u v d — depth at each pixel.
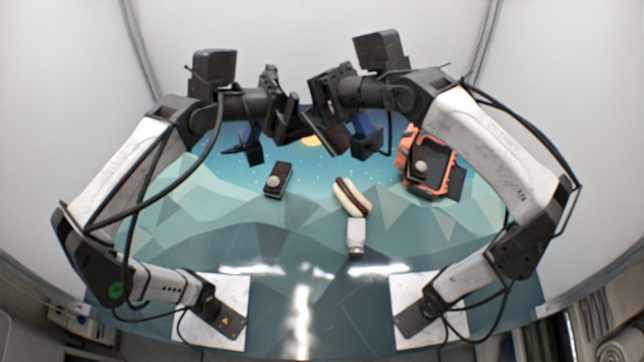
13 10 0.232
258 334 0.557
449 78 0.322
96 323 0.971
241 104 0.409
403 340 0.537
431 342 0.528
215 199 0.807
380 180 0.857
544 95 0.593
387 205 0.796
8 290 0.639
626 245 0.301
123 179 0.234
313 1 0.787
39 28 0.339
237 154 0.932
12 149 0.329
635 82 0.258
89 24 0.537
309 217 0.770
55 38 0.411
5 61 0.259
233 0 0.764
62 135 0.516
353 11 0.815
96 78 0.637
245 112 0.411
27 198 0.384
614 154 0.352
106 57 0.667
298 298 0.619
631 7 0.203
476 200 0.803
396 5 0.790
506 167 0.257
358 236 0.680
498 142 0.264
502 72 0.792
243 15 0.812
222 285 0.623
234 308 0.587
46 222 0.449
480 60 0.890
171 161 0.326
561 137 0.541
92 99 0.635
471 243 0.704
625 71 0.279
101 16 0.582
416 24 0.840
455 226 0.743
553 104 0.559
